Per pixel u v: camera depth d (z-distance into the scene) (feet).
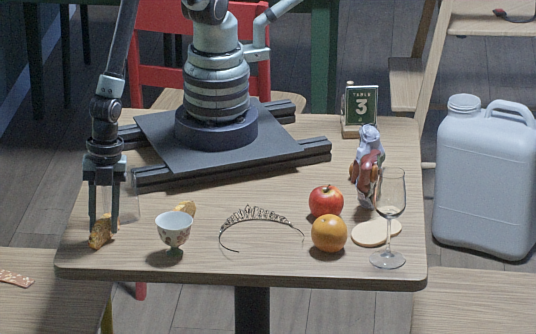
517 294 10.655
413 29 19.251
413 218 9.614
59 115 16.883
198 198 9.841
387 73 17.981
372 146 9.980
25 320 10.327
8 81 16.620
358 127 10.653
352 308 13.302
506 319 10.363
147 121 10.525
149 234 9.411
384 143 10.591
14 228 14.567
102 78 8.973
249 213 9.574
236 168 10.101
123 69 9.086
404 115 16.053
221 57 9.938
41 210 14.894
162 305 13.333
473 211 13.898
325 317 13.169
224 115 10.065
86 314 10.398
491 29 14.324
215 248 9.258
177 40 17.964
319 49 13.920
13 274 10.832
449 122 13.755
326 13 13.756
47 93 17.420
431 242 14.356
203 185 10.006
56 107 17.074
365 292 13.542
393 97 14.785
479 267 13.943
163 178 9.894
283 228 9.488
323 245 9.124
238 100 10.095
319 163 10.306
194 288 13.592
